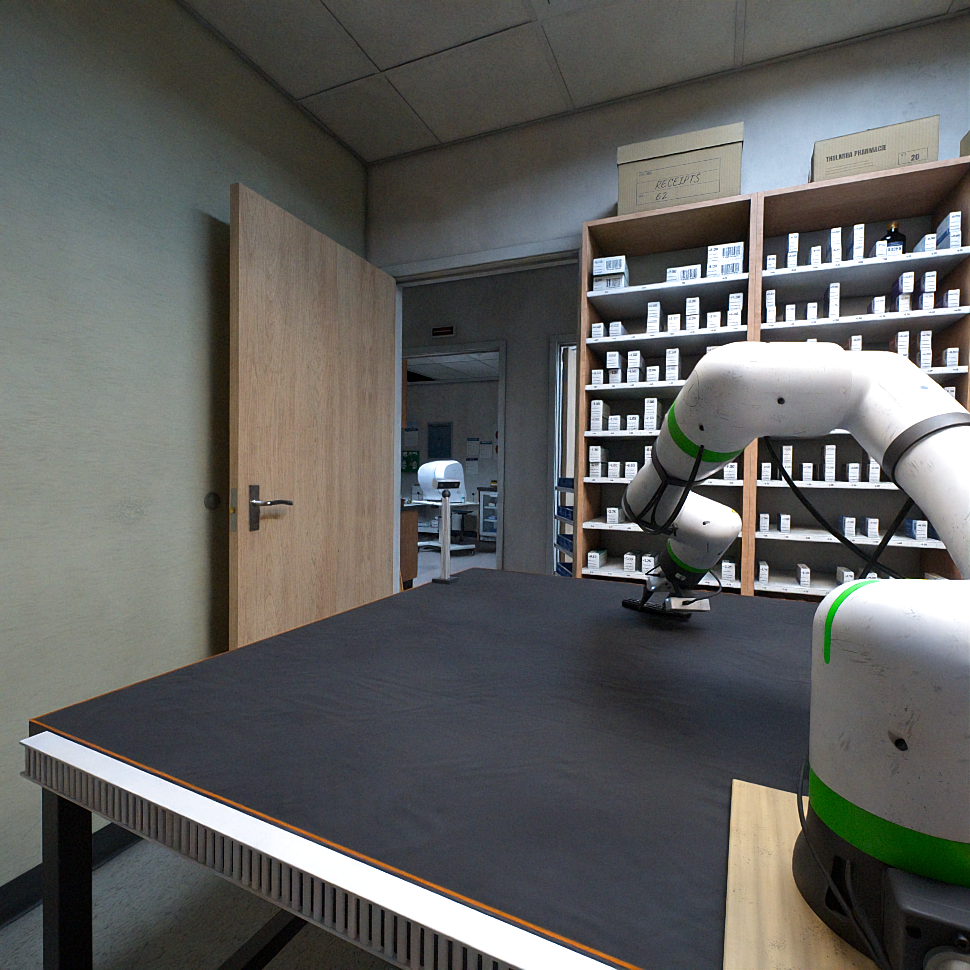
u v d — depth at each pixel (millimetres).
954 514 530
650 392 1888
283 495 1889
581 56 1885
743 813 524
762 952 373
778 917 402
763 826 505
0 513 1298
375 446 2404
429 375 8404
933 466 567
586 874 458
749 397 663
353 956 1249
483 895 434
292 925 1089
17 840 1344
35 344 1356
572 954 385
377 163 2557
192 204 1746
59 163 1396
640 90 2049
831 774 405
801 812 433
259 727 708
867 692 379
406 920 416
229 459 1900
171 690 820
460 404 9013
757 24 1741
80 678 1470
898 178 1513
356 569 2293
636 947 389
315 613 2058
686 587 1172
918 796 358
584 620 1234
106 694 802
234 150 1891
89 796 606
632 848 490
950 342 1556
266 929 1064
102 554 1515
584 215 2173
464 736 691
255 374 1761
